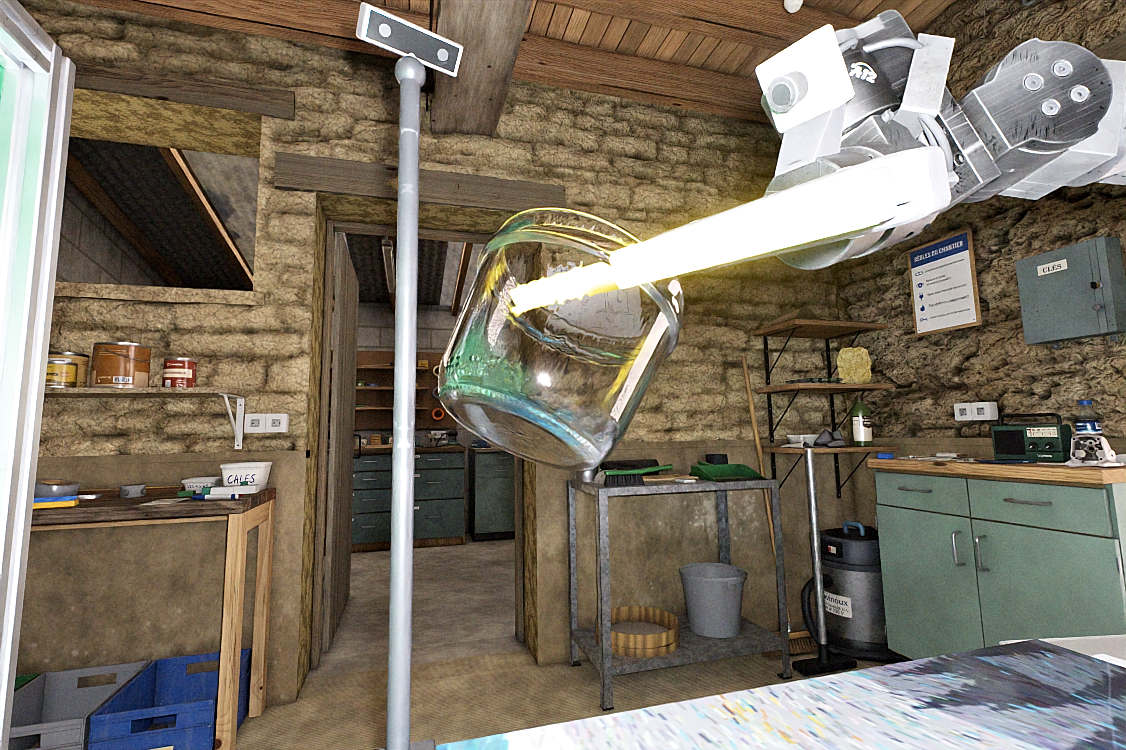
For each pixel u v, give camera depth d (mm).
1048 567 1639
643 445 2533
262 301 2139
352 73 2379
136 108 2174
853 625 2345
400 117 478
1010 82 271
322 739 1759
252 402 2101
